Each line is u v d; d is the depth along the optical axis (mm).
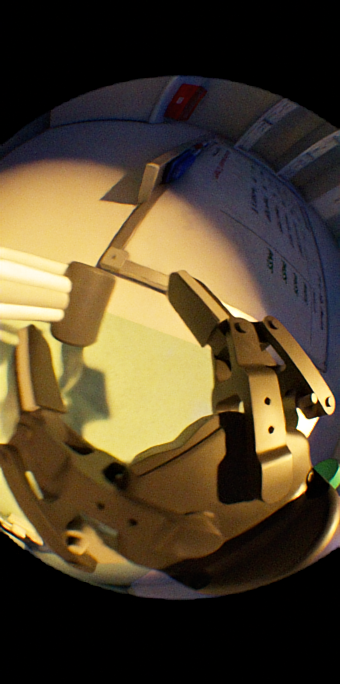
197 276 218
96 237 182
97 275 58
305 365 58
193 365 209
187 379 205
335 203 399
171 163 164
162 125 273
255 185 338
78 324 59
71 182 163
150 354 192
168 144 254
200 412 207
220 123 308
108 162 189
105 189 188
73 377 158
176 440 50
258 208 307
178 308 86
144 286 202
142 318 198
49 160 128
